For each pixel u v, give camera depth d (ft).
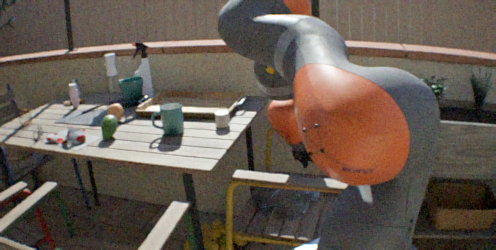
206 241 5.877
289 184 3.495
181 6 14.644
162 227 2.901
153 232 2.836
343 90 1.566
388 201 1.772
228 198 3.840
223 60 5.871
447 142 4.034
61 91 7.187
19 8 17.413
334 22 13.043
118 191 7.610
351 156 1.484
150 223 6.708
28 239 3.827
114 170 7.431
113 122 4.220
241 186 6.588
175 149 3.860
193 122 4.631
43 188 3.546
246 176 3.673
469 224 4.467
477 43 11.387
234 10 2.530
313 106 1.628
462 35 11.518
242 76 5.868
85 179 7.837
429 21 11.816
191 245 3.513
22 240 3.796
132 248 3.771
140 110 4.922
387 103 1.484
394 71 1.635
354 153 1.475
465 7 11.100
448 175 4.162
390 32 12.482
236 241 5.872
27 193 3.675
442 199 5.202
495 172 3.911
